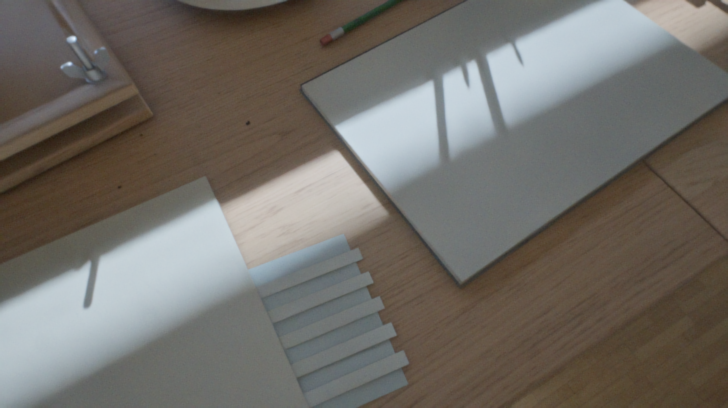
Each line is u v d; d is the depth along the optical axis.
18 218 0.362
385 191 0.365
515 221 0.346
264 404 0.295
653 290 0.330
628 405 0.993
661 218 0.356
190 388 0.301
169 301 0.328
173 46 0.446
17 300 0.330
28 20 0.402
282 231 0.354
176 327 0.319
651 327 1.068
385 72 0.417
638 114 0.391
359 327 0.319
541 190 0.358
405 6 0.469
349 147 0.385
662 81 0.407
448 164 0.371
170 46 0.446
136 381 0.303
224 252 0.344
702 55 0.432
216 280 0.334
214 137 0.396
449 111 0.395
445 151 0.376
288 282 0.334
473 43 0.432
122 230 0.354
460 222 0.347
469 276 0.327
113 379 0.304
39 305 0.328
